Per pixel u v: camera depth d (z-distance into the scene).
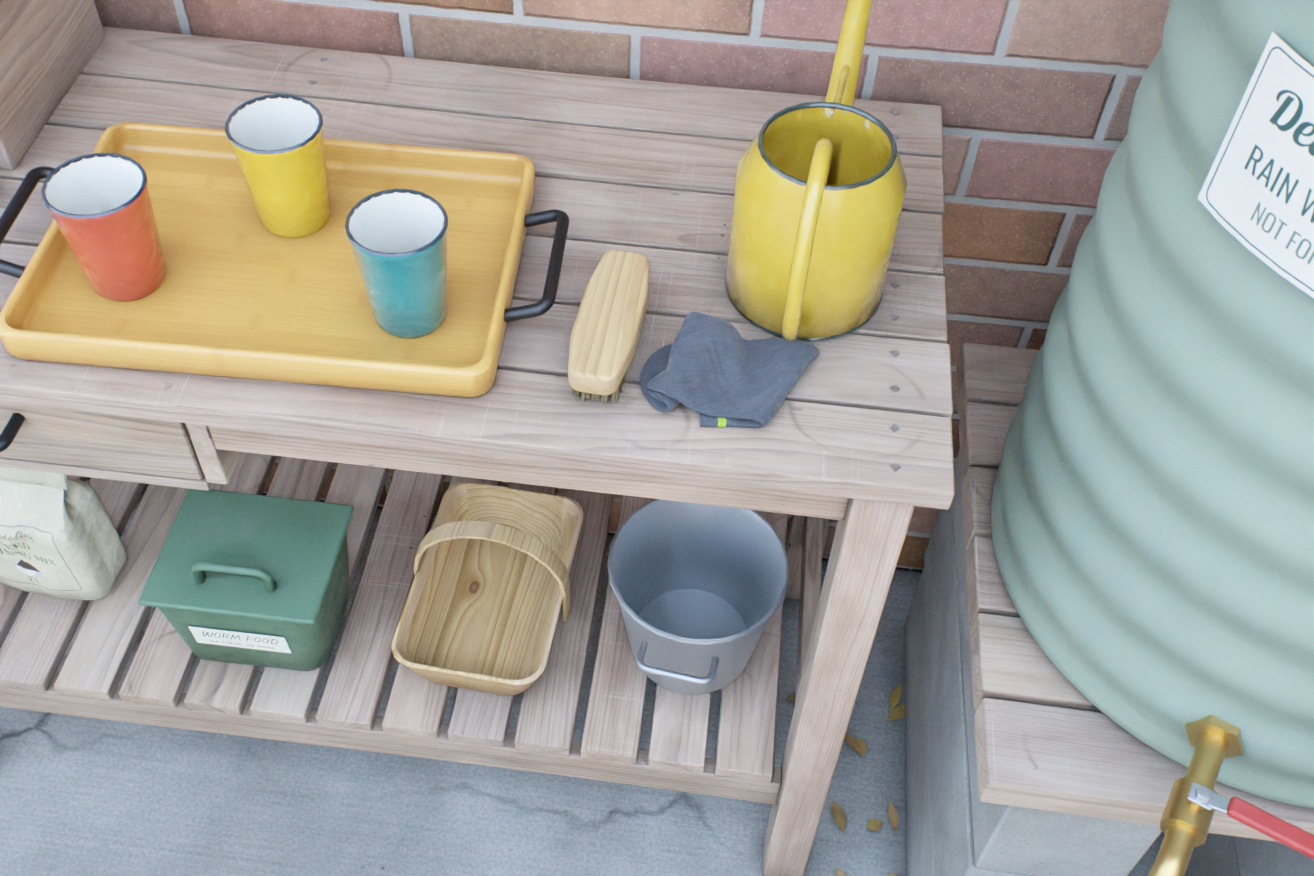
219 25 1.378
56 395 1.046
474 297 1.112
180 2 1.363
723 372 1.052
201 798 1.695
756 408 1.028
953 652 1.479
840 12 1.271
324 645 1.513
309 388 1.050
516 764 1.529
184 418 1.047
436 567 1.583
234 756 1.732
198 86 1.307
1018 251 1.463
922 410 1.048
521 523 1.651
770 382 1.050
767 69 1.328
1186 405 0.919
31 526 1.497
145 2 1.369
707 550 1.569
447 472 1.118
